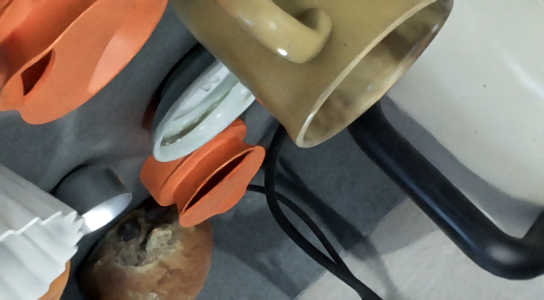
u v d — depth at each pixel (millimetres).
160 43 517
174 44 532
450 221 584
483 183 645
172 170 632
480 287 840
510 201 639
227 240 830
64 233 457
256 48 399
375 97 458
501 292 839
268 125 791
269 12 357
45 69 388
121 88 525
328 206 836
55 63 349
